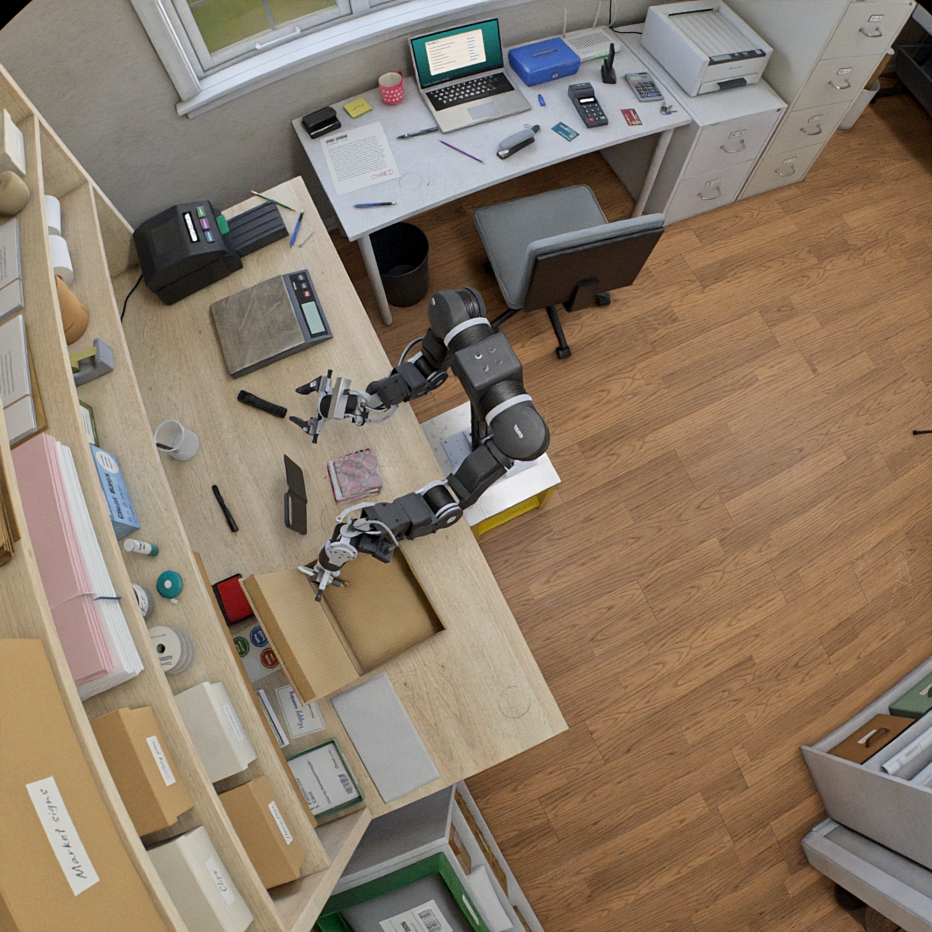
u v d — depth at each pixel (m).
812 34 1.713
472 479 1.269
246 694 1.052
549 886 2.126
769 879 2.108
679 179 2.340
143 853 0.546
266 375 1.598
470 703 1.426
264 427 1.568
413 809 1.776
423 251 2.484
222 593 1.466
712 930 2.066
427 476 1.540
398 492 1.532
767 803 2.180
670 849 2.150
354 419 1.418
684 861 2.138
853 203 2.768
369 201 1.894
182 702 0.958
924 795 1.414
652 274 2.652
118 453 1.142
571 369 2.555
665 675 2.297
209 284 1.644
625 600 2.359
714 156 2.259
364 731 1.408
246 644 1.451
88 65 1.358
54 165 1.186
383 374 1.596
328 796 1.370
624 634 2.332
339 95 2.000
